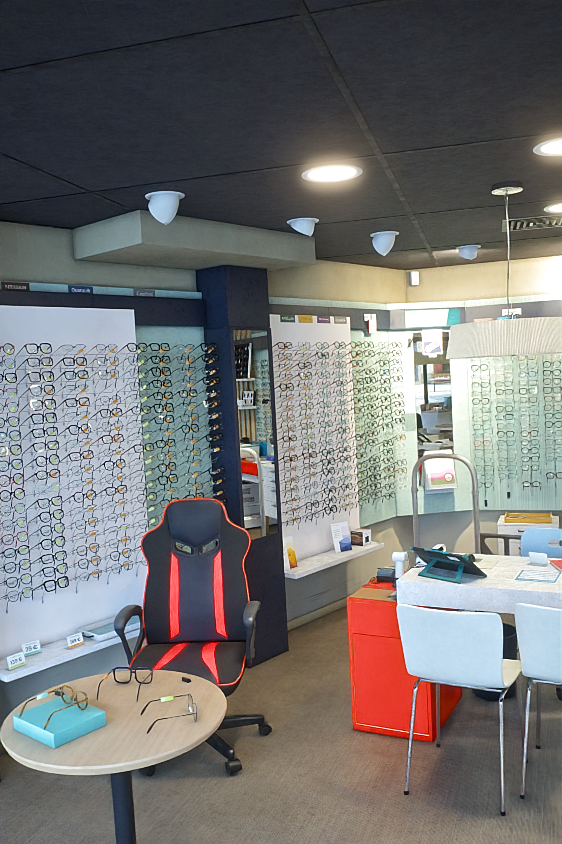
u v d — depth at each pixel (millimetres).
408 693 3516
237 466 4440
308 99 2244
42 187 3062
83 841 2865
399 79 2123
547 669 2951
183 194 3305
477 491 4455
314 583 5378
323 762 3370
